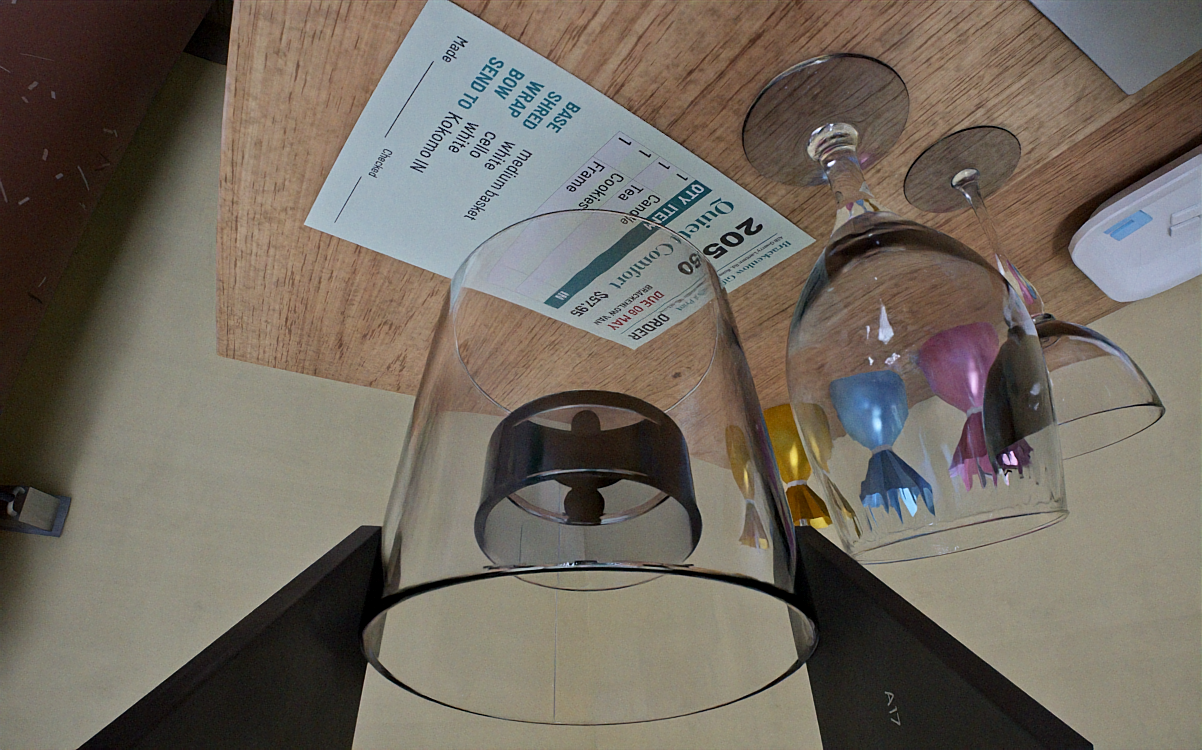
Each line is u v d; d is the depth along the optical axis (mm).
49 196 552
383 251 289
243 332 348
